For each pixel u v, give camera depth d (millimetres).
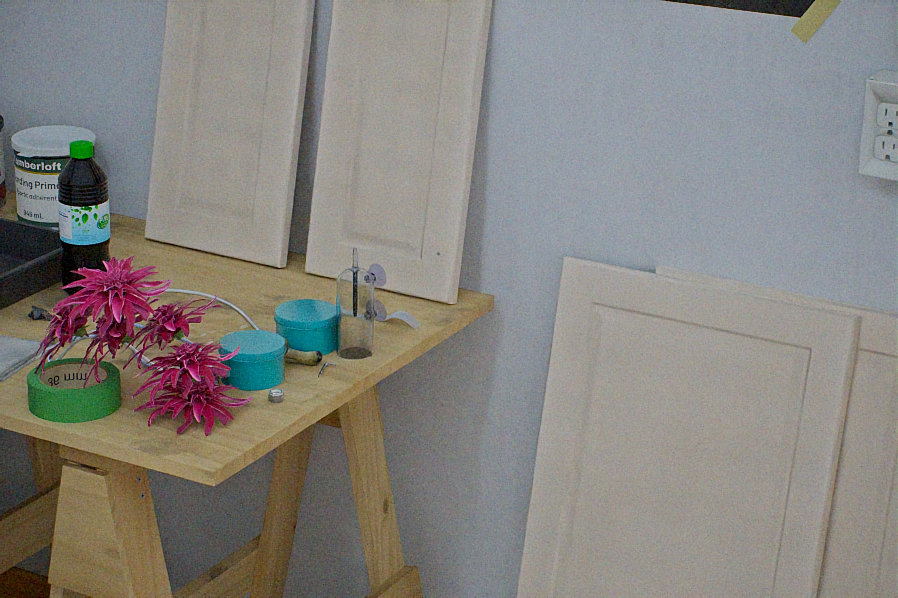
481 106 2994
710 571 2893
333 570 3360
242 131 3105
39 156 3181
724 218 2867
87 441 2598
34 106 3374
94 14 3266
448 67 2946
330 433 3285
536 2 2906
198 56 3130
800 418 2820
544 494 2995
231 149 3117
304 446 3173
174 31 3142
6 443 3615
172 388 2652
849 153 2758
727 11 2780
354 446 3073
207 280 3064
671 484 2909
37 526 3341
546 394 2983
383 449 3128
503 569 3205
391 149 3000
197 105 3136
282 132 3075
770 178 2819
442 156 2965
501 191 3018
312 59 3103
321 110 3121
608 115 2905
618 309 2927
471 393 3141
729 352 2857
